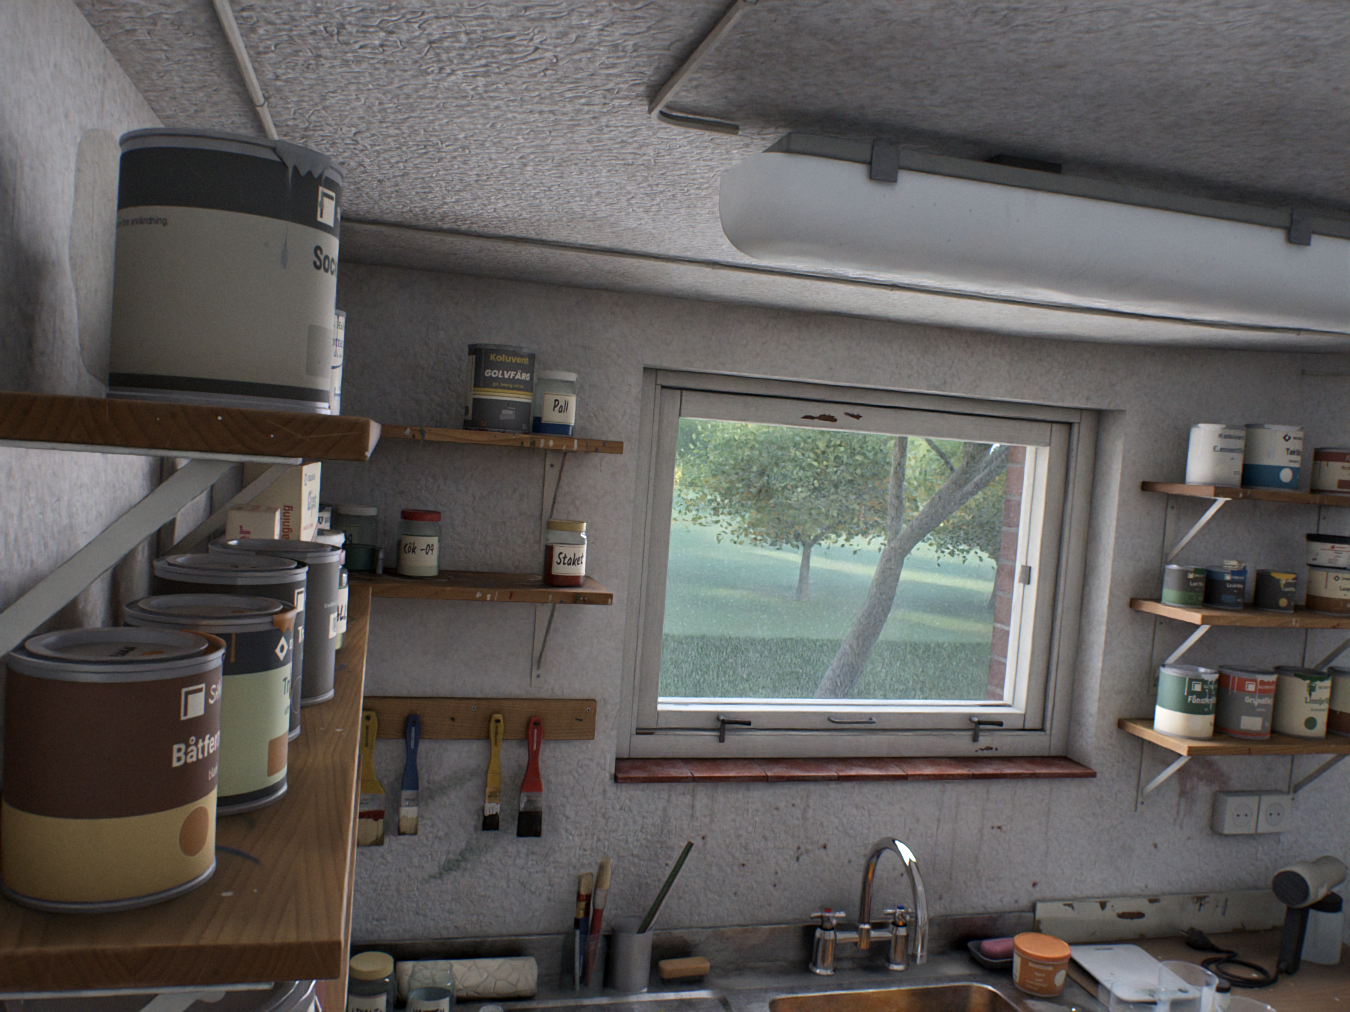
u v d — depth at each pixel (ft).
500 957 6.373
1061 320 6.107
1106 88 2.419
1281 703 7.255
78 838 1.656
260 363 1.723
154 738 1.696
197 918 1.681
